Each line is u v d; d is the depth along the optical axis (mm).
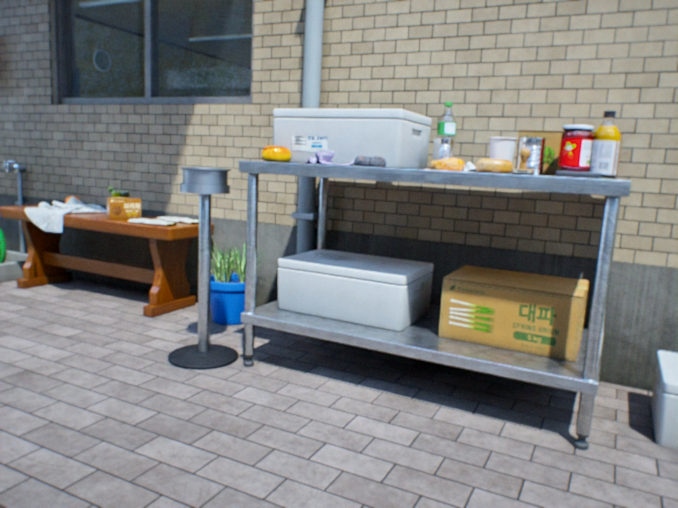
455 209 2228
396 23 2243
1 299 2757
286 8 2457
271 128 2567
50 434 1475
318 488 1292
